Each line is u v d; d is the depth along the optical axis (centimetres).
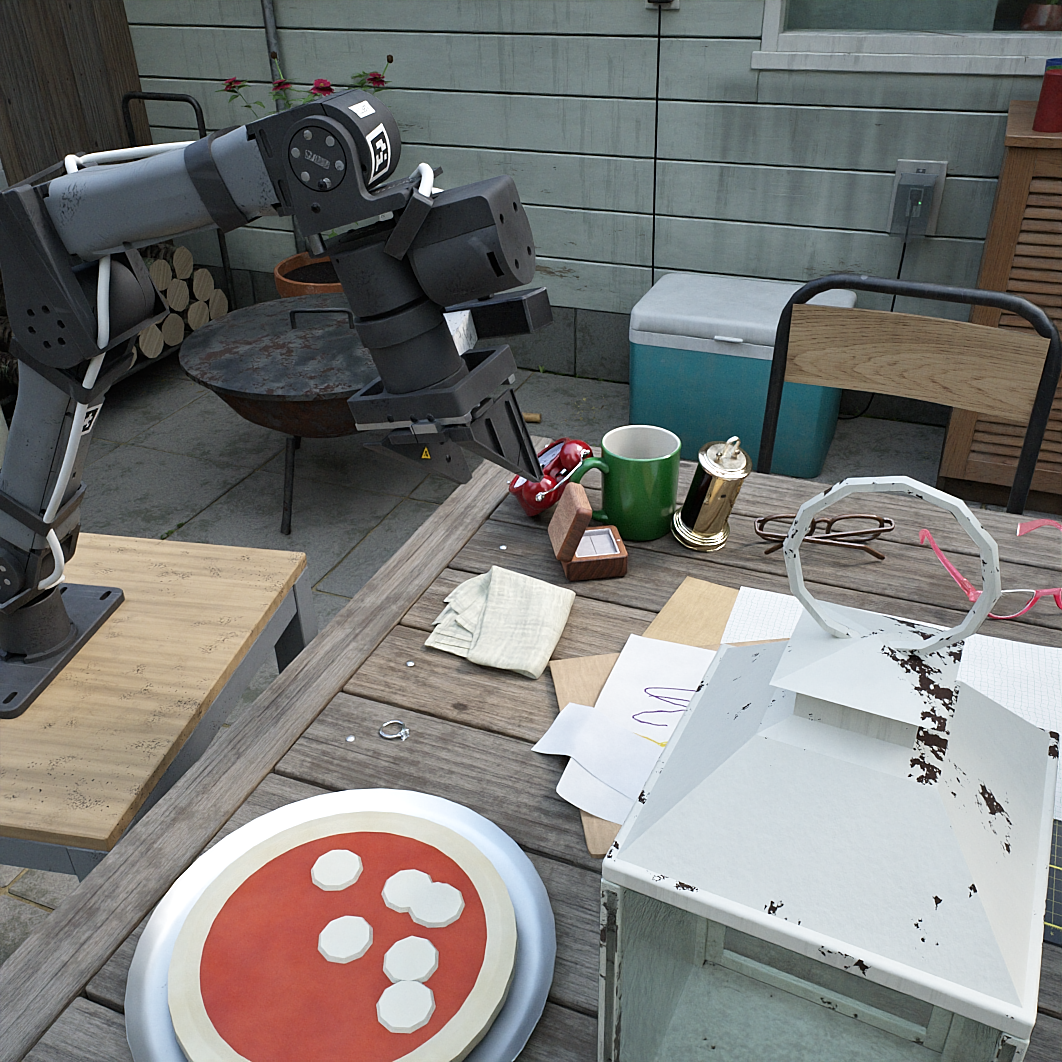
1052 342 136.1
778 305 264.2
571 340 324.5
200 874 69.8
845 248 278.9
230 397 233.0
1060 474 242.1
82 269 74.1
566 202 302.6
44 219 69.6
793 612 93.7
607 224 301.1
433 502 263.6
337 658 90.3
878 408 297.4
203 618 101.3
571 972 63.5
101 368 77.3
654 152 282.7
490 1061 58.6
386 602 97.3
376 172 63.0
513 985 62.6
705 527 101.9
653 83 277.1
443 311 70.4
